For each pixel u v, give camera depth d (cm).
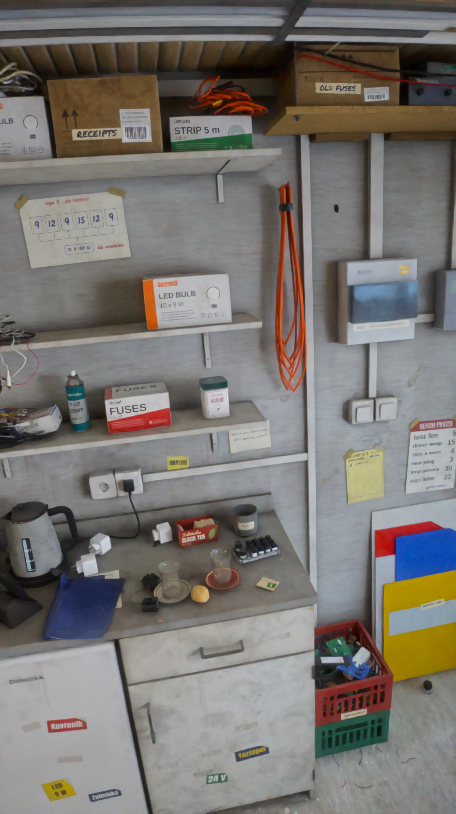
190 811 153.3
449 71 128.2
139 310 152.9
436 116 128.6
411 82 122.3
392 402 173.6
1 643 124.7
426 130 145.7
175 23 73.0
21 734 134.1
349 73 119.9
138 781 147.2
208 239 150.2
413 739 182.5
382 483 187.0
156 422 147.3
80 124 114.7
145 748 141.7
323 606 200.2
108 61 123.7
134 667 132.1
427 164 154.8
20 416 143.1
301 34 80.1
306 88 119.6
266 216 151.1
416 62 138.9
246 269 154.9
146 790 157.8
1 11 65.5
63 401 157.1
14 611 129.7
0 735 133.0
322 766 175.5
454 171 156.3
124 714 138.2
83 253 144.8
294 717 148.2
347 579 198.2
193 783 149.6
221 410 152.2
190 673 136.8
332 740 177.0
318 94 120.4
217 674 137.8
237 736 146.5
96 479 162.2
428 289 167.4
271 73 129.3
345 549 193.5
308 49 115.5
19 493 163.6
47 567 147.3
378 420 174.8
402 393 177.5
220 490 176.2
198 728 142.8
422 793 163.2
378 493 187.9
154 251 148.5
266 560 152.1
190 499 175.2
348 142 148.7
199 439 169.1
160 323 136.3
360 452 181.3
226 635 134.1
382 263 154.4
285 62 121.5
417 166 154.4
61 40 76.0
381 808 159.7
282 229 147.4
